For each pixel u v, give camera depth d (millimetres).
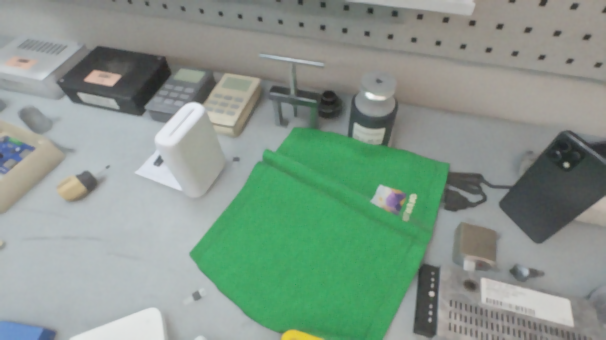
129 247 460
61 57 648
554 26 454
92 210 497
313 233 458
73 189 490
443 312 371
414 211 478
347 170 522
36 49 666
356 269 429
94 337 374
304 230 462
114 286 428
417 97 648
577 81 537
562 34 460
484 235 426
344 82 669
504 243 451
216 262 439
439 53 531
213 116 563
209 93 643
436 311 379
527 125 579
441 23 493
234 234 462
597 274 424
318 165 531
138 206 499
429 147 555
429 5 331
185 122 427
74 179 494
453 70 582
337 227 455
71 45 672
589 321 362
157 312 388
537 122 617
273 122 598
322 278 423
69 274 439
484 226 434
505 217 474
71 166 548
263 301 408
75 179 494
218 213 489
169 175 529
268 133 582
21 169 500
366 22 524
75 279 435
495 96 599
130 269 441
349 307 401
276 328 382
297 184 490
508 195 456
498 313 369
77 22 745
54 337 394
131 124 603
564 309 369
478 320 365
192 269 440
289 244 452
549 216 410
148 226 479
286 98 526
